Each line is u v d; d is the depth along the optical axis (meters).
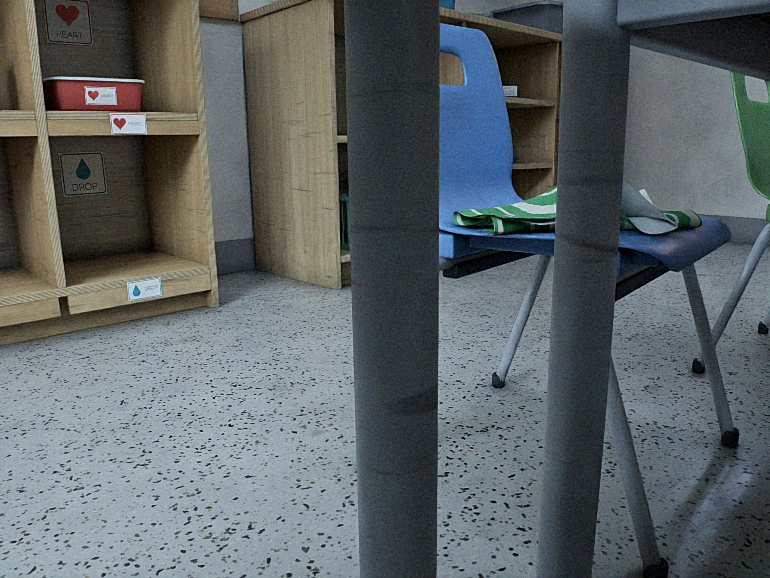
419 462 0.264
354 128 0.238
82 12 1.460
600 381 0.371
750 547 0.548
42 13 1.402
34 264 1.328
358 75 0.231
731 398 0.883
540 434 0.786
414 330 0.250
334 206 1.573
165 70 1.439
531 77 2.233
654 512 0.610
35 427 0.819
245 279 1.769
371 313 0.249
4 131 1.097
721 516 0.598
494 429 0.803
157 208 1.603
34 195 1.231
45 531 0.588
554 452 0.388
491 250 0.700
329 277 1.636
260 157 1.795
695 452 0.729
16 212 1.388
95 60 1.501
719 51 0.445
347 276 1.683
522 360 1.063
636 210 0.579
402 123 0.230
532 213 0.605
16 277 1.325
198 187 1.404
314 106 1.565
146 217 1.655
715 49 0.439
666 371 0.997
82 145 1.514
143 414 0.861
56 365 1.064
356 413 0.270
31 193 1.248
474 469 0.703
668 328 1.234
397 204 0.237
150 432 0.805
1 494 0.653
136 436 0.793
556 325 0.373
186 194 1.458
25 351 1.142
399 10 0.221
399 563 0.273
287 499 0.647
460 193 0.733
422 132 0.234
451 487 0.666
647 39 0.367
